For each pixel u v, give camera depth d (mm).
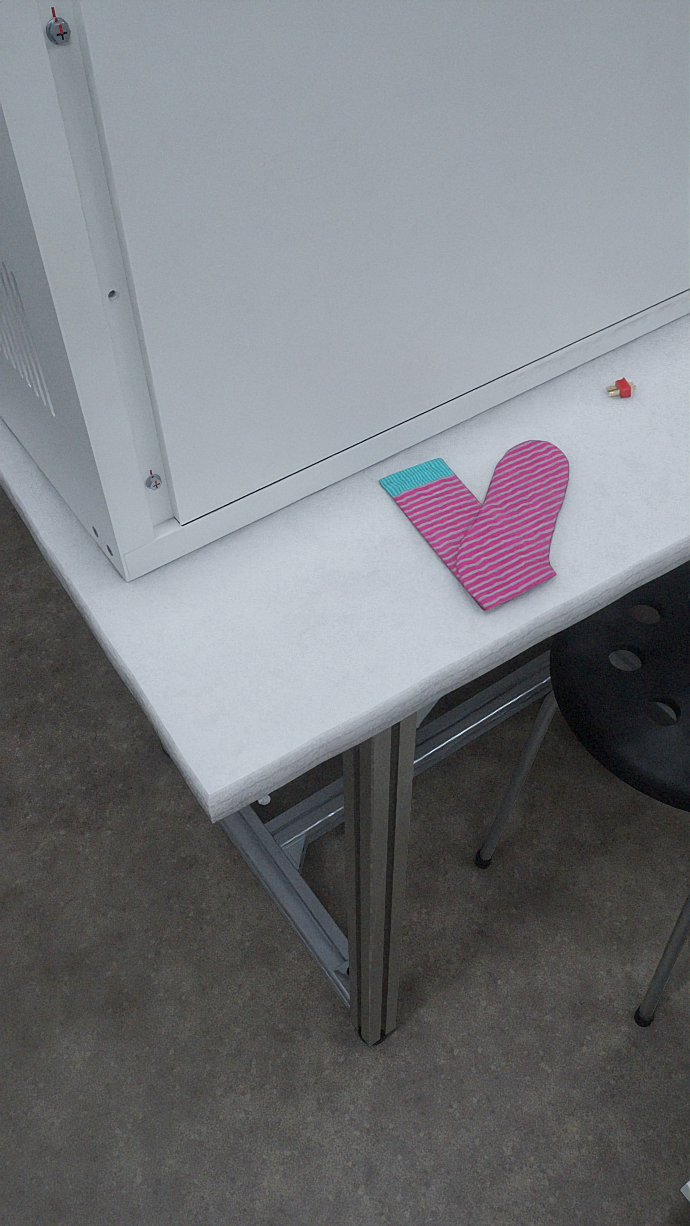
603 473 735
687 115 706
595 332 807
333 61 518
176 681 616
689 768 916
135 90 468
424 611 650
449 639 634
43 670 1588
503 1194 1097
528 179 654
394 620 646
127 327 558
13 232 515
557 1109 1153
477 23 555
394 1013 1154
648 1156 1119
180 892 1337
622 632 1023
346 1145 1132
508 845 1373
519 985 1247
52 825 1406
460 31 552
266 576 673
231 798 574
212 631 642
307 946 1221
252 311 589
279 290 591
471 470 740
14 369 667
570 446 756
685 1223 1076
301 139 536
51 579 1718
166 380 584
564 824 1393
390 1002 1116
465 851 1368
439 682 625
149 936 1297
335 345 646
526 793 1426
